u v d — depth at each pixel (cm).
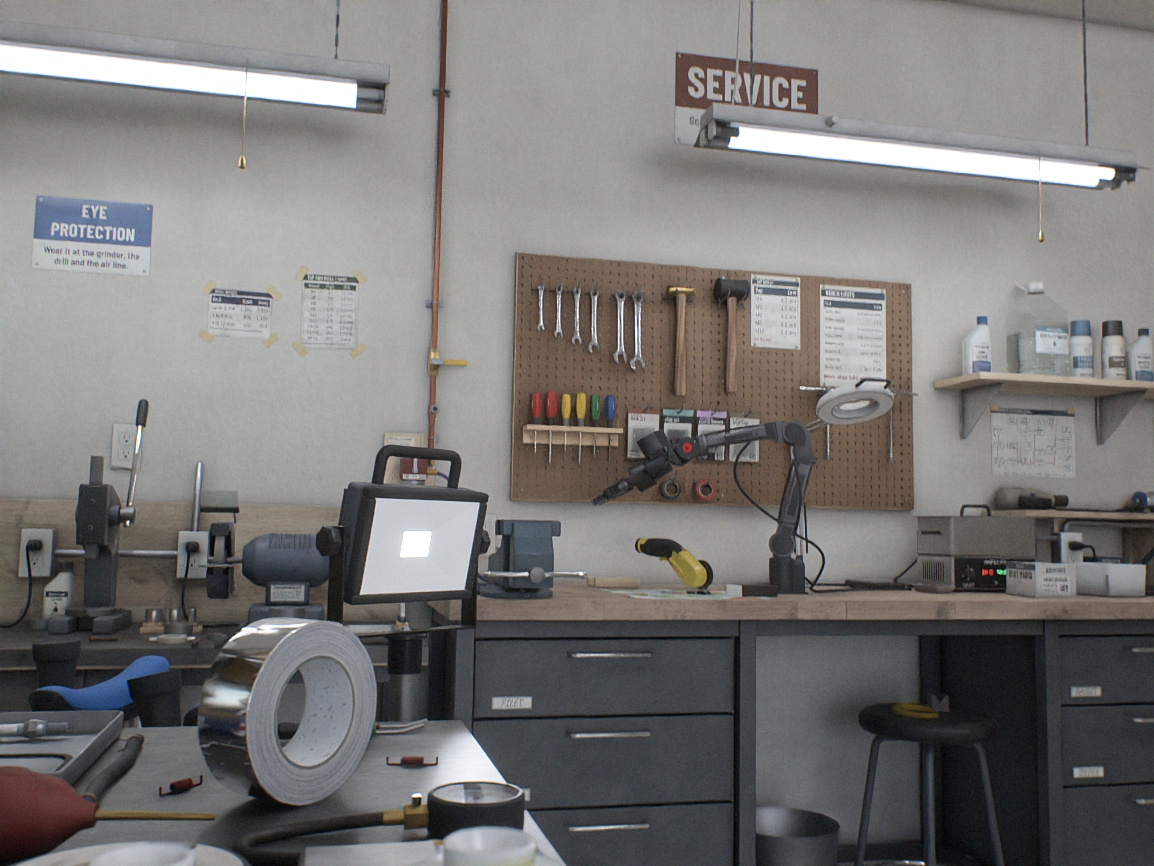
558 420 296.0
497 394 295.1
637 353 299.9
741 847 238.9
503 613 228.1
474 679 230.7
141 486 271.6
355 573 119.3
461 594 132.2
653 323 305.1
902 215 329.7
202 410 276.6
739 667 242.9
